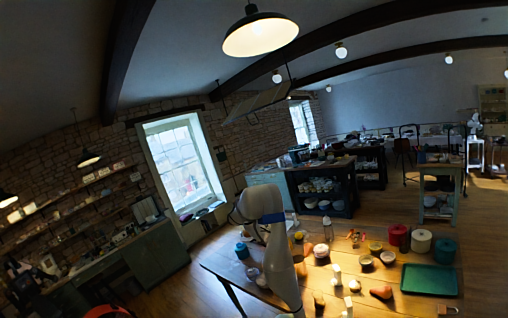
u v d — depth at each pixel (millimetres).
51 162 1814
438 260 864
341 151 3988
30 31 382
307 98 6896
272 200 516
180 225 3562
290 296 520
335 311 845
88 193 2309
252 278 1167
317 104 7470
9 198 1045
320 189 3310
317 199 3710
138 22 814
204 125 3841
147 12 766
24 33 356
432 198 2502
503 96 3287
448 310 610
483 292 1142
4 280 1104
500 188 2333
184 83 2788
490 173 2690
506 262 1233
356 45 2829
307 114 7234
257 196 502
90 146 2286
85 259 2097
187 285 2572
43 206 1629
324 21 1859
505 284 1062
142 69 1756
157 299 2371
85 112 1940
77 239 2175
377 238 1261
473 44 2046
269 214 525
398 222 2633
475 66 3500
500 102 3345
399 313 713
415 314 672
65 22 540
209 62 2348
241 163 4743
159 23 1123
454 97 4414
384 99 5959
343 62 3876
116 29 795
